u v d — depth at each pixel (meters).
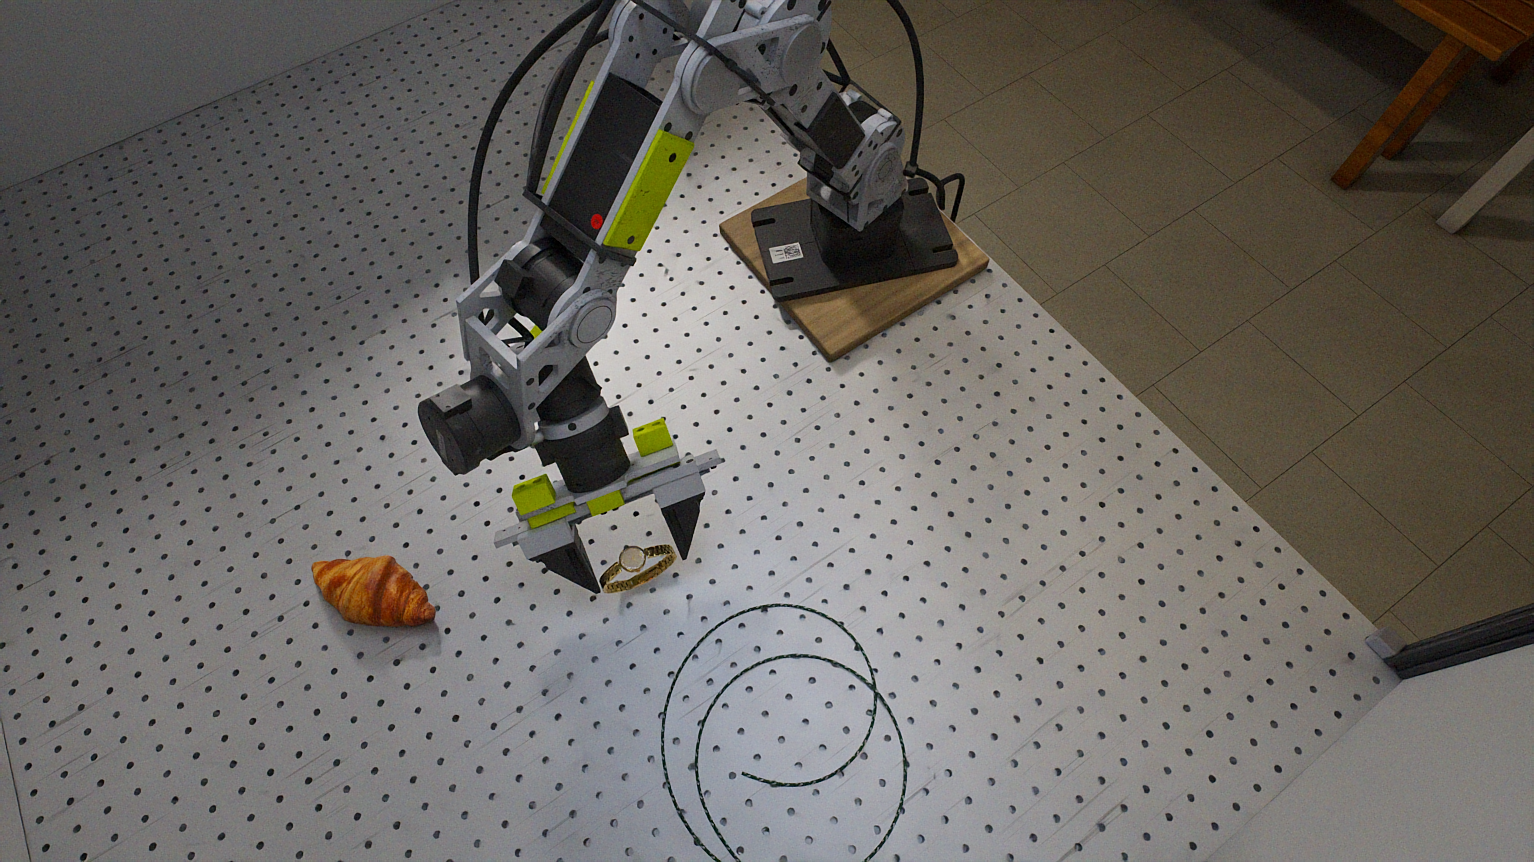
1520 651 0.579
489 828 0.666
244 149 1.040
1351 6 2.379
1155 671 0.708
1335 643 0.715
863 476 0.802
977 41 2.356
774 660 0.722
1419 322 1.866
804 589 0.751
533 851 0.657
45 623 0.757
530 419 0.605
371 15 1.117
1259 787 0.665
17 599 0.768
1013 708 0.697
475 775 0.685
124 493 0.817
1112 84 2.257
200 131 1.058
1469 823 0.425
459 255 0.948
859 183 0.772
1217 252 1.976
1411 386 1.789
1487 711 0.529
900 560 0.761
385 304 0.918
